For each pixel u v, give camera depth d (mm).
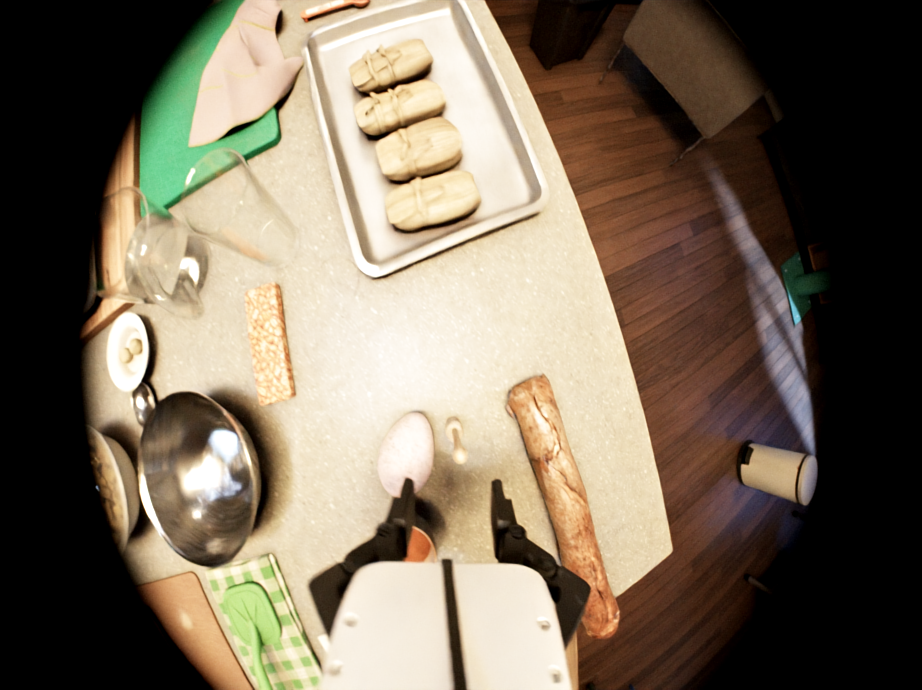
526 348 331
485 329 327
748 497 1447
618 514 336
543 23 1203
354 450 304
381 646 85
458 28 339
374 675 76
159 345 278
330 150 293
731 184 1541
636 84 1476
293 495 293
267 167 305
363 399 307
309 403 300
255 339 282
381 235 316
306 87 314
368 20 312
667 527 345
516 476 323
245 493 279
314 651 284
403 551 162
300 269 305
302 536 291
